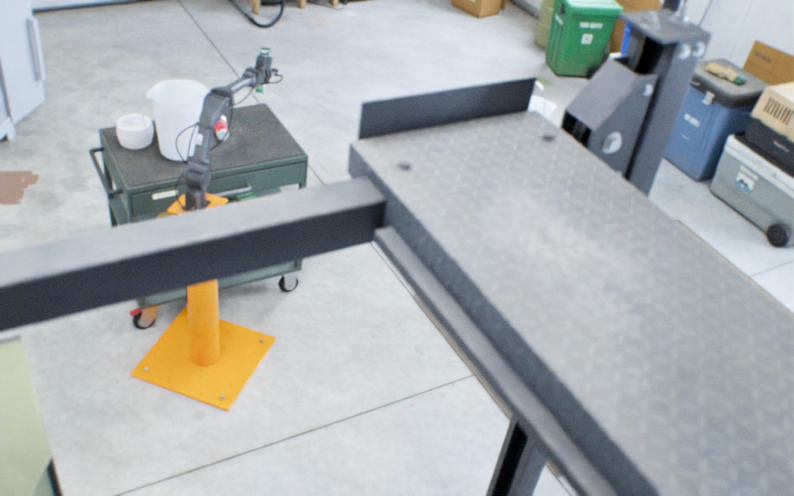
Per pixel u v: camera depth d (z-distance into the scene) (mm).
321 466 3104
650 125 1747
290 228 1442
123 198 3162
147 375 3347
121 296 1346
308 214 1450
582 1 5883
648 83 1676
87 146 4693
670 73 1671
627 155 1795
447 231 1397
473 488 3102
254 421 3239
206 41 6006
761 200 4734
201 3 6583
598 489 1089
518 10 7274
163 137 3169
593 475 1108
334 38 6300
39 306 1275
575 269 1353
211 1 6638
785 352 1245
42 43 5704
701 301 1324
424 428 3313
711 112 4893
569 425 1152
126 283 1335
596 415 1097
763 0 5104
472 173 1558
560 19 6016
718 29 5474
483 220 1436
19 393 1725
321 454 3149
